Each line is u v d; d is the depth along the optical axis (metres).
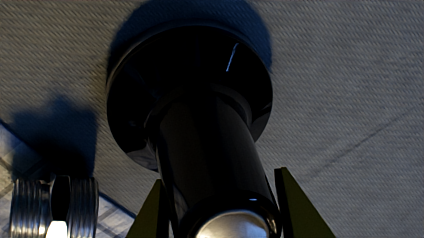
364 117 0.258
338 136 0.261
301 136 0.257
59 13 0.214
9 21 0.212
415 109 0.261
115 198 0.257
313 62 0.241
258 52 0.235
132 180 0.254
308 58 0.240
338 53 0.241
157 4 0.218
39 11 0.212
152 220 0.183
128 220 0.262
